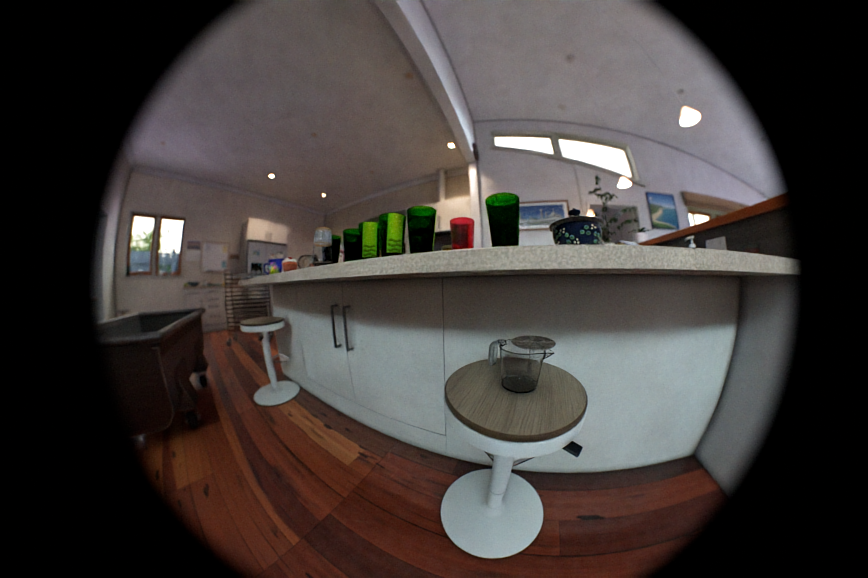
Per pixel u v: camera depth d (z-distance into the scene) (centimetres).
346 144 222.8
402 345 73.4
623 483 32.1
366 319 80.2
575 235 31.4
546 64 121.3
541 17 62.5
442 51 122.7
